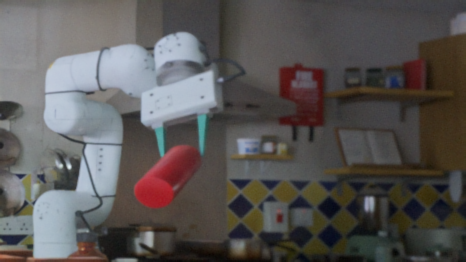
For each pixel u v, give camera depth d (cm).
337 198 437.9
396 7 456.1
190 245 391.4
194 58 158.4
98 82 169.9
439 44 447.8
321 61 441.3
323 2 443.1
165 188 133.0
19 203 382.8
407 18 458.6
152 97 158.1
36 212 174.7
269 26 433.5
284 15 436.5
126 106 376.0
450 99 440.0
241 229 420.4
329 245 434.6
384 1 453.3
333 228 436.0
